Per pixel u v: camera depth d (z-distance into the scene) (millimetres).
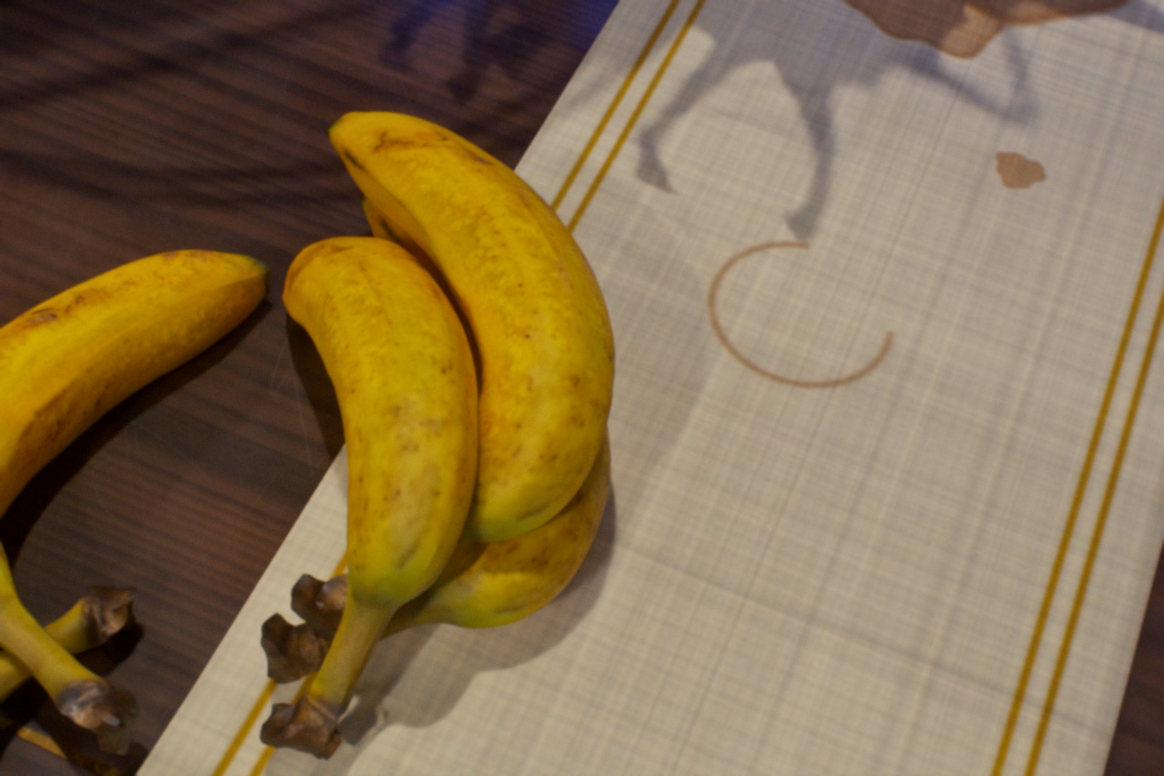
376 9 682
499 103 659
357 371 482
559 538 508
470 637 529
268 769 497
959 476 581
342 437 566
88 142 628
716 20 696
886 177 656
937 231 643
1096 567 565
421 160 539
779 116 669
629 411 583
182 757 495
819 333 610
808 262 628
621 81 671
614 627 536
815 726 523
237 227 612
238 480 553
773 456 578
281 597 529
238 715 506
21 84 641
